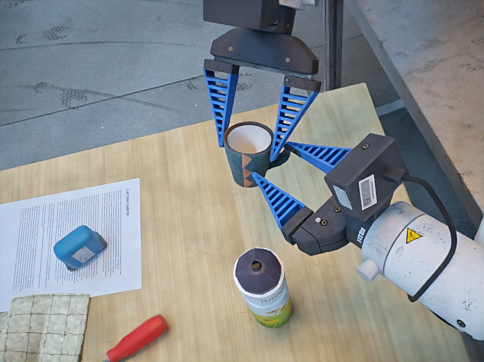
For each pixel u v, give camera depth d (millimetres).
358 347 707
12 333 766
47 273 841
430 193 396
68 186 918
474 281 404
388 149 425
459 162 766
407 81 851
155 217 858
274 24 548
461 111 807
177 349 747
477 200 734
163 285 798
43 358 770
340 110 897
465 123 795
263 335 736
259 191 848
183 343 750
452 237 407
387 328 712
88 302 802
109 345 767
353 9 992
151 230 847
